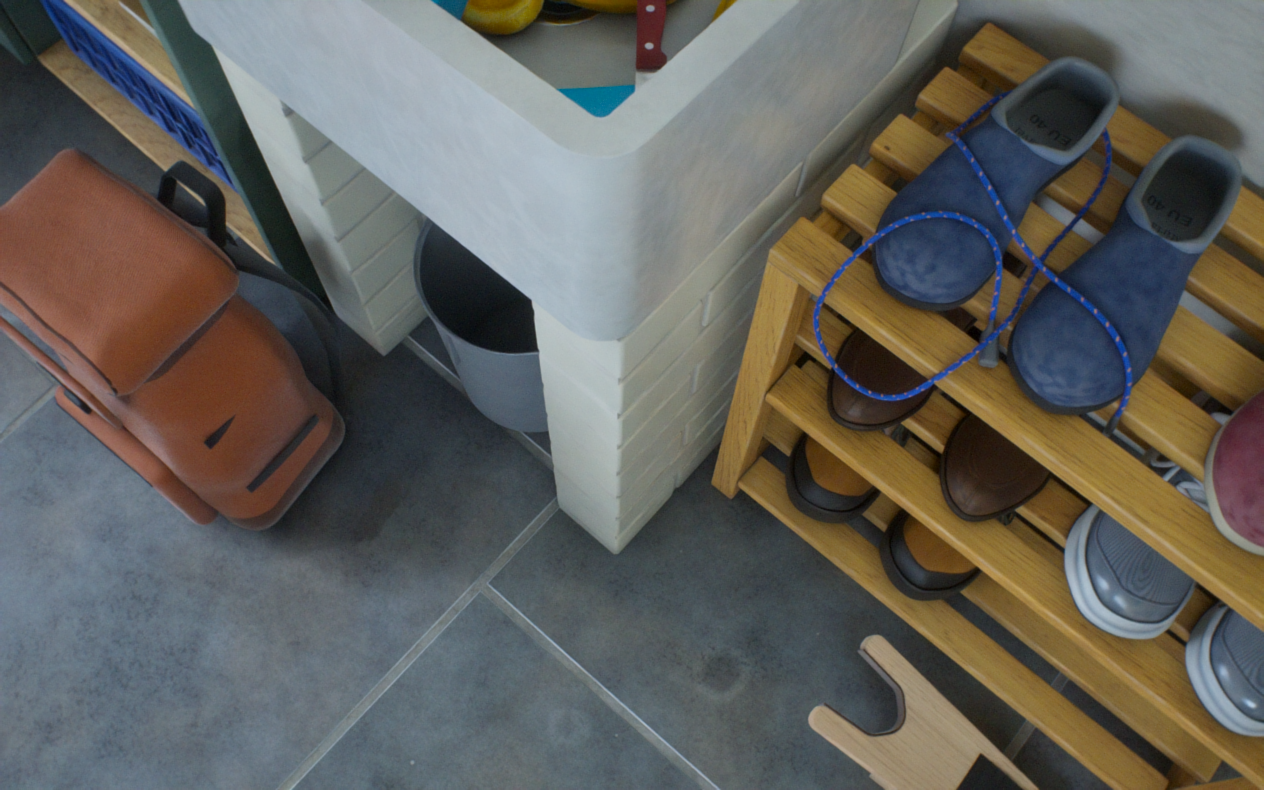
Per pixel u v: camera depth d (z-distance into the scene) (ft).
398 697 4.226
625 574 4.432
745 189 2.681
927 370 2.789
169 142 4.828
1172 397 2.747
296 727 4.174
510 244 2.555
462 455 4.629
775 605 4.387
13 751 4.117
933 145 3.049
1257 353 3.498
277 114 3.335
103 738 4.143
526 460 4.624
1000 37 3.212
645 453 3.676
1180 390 3.591
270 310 4.895
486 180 2.367
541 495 4.563
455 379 4.776
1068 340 2.620
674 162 2.182
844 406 3.443
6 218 3.332
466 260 4.451
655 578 4.427
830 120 2.884
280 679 4.246
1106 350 2.610
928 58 3.305
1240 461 2.526
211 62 3.492
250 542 4.466
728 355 3.721
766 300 3.118
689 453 4.272
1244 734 3.075
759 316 3.217
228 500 4.101
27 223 3.325
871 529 4.518
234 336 3.568
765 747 4.165
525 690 4.244
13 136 5.271
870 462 3.476
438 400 4.729
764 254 3.246
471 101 2.121
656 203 2.253
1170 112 3.079
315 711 4.199
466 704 4.220
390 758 4.134
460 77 2.075
